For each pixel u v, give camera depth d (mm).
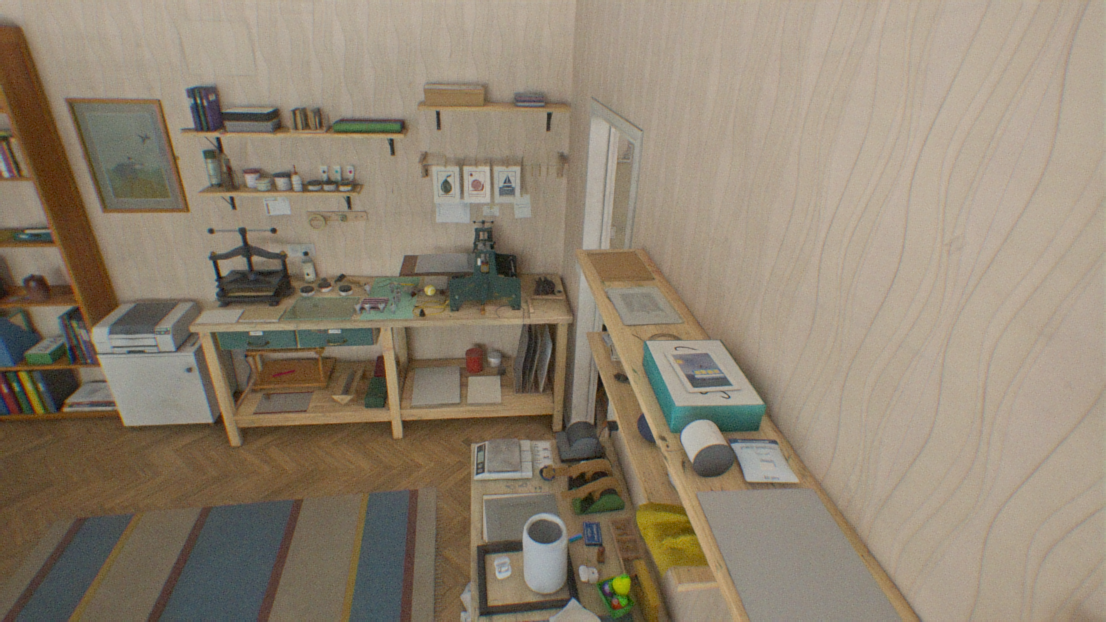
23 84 2921
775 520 880
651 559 1949
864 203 835
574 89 3235
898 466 779
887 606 754
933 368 715
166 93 3126
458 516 3061
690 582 1151
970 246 657
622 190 3648
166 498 3117
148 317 3388
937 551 715
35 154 2989
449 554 2843
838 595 766
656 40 1765
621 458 2338
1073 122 540
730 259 1283
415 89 3247
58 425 3634
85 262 3350
